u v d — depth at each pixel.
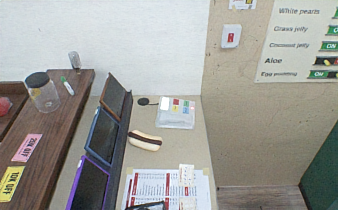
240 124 1.397
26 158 0.747
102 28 0.995
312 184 1.641
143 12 0.955
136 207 0.762
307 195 1.703
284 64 1.115
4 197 0.651
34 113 0.897
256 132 1.446
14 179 0.692
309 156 1.621
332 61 1.102
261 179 1.800
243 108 1.313
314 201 1.614
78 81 1.043
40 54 1.067
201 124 1.083
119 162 0.887
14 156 0.751
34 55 1.069
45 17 0.957
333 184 1.418
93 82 1.175
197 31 1.012
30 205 0.636
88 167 0.751
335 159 1.402
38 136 0.813
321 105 1.309
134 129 1.059
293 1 0.924
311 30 1.005
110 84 1.050
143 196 0.832
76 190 0.676
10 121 1.055
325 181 1.496
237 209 1.724
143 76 1.158
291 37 1.025
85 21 0.974
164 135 1.034
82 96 0.972
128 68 1.126
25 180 0.691
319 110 1.334
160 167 0.917
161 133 1.042
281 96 1.260
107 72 1.138
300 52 1.074
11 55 1.065
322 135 1.478
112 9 0.944
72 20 0.969
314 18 0.970
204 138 1.023
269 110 1.327
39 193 0.662
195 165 0.924
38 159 0.746
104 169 0.831
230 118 1.362
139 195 0.834
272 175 1.767
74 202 0.654
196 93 1.235
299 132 1.453
